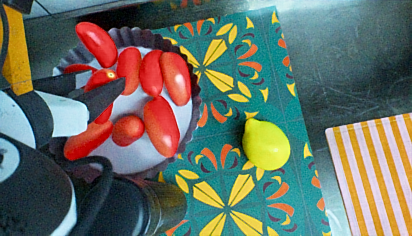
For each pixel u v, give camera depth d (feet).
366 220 1.541
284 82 1.722
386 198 1.555
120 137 1.563
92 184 0.989
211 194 1.623
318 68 1.735
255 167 1.636
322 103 1.692
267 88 1.722
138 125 1.485
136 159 1.687
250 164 1.641
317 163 1.627
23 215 0.461
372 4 1.792
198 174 1.650
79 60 1.796
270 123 1.524
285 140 1.497
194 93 1.711
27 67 0.918
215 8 1.854
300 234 1.550
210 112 1.717
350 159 1.608
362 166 1.596
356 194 1.570
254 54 1.770
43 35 1.814
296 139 1.651
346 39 1.759
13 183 0.477
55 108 0.987
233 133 1.683
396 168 1.582
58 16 1.704
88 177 1.600
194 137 1.694
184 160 1.671
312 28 1.789
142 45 1.821
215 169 1.649
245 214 1.589
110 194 0.933
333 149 1.625
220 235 1.577
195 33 1.825
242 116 1.699
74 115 1.014
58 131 1.015
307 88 1.716
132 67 1.674
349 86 1.701
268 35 1.788
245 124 1.526
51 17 1.706
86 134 1.595
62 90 1.277
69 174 1.713
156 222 1.020
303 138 1.649
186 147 1.686
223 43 1.799
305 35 1.783
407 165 1.581
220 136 1.685
